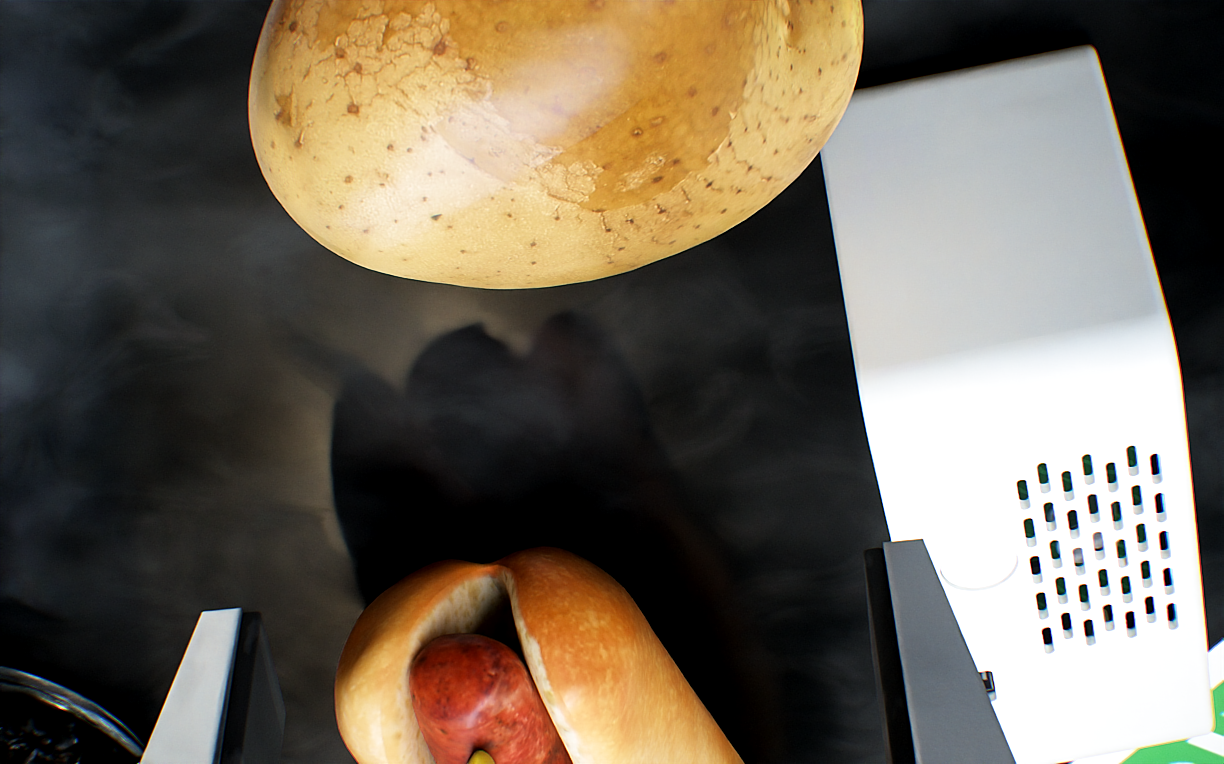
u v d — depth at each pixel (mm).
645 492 504
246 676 267
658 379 483
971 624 423
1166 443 395
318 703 543
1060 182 408
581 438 492
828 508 510
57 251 453
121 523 502
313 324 468
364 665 485
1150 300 390
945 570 413
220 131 436
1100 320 389
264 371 476
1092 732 445
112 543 506
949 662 254
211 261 456
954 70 431
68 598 516
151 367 473
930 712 248
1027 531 420
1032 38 432
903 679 256
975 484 399
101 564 510
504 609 511
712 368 482
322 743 553
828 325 476
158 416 482
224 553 509
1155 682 436
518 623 485
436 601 494
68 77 426
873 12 427
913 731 246
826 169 421
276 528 505
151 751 257
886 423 391
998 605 420
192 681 266
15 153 437
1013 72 426
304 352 473
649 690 493
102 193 444
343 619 525
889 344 395
